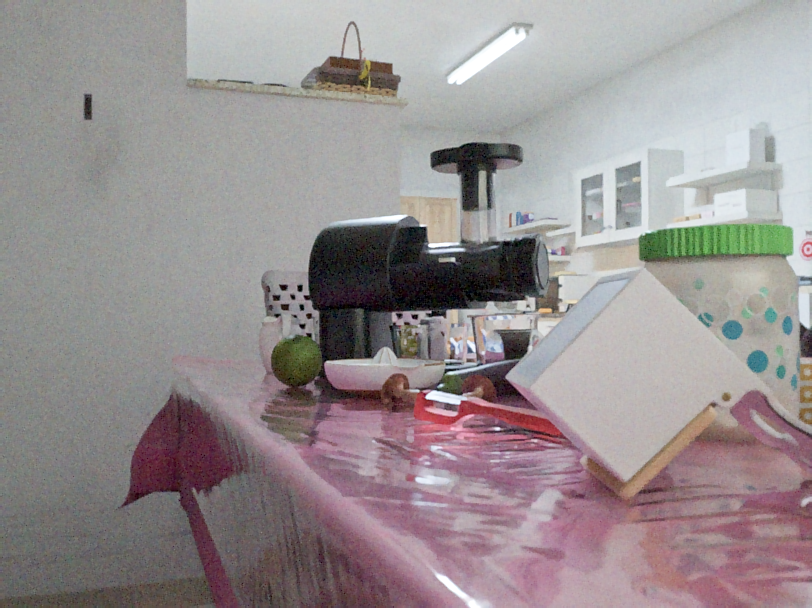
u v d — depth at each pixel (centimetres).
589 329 42.0
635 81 627.1
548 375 41.9
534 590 24.8
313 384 118.1
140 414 238.3
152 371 239.5
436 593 23.4
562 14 522.1
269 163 252.1
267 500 52.7
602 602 24.6
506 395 99.4
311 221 256.5
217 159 246.6
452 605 22.4
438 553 27.7
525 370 47.2
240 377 128.9
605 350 42.0
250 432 57.1
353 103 261.6
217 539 92.2
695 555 32.1
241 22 532.0
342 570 33.2
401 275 123.7
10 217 226.9
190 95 244.0
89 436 233.4
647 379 42.0
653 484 46.0
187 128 243.7
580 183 646.1
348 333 128.4
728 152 502.9
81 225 233.2
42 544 228.9
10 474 226.3
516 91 699.0
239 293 248.5
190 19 526.1
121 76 237.4
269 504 52.1
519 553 29.8
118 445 236.1
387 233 127.0
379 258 125.2
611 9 514.2
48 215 230.3
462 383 92.3
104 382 235.0
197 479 118.1
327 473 42.0
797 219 476.5
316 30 547.8
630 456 41.9
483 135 847.6
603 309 42.0
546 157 759.8
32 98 229.1
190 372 122.0
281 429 60.3
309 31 549.6
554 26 543.5
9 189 226.9
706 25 543.7
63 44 232.0
